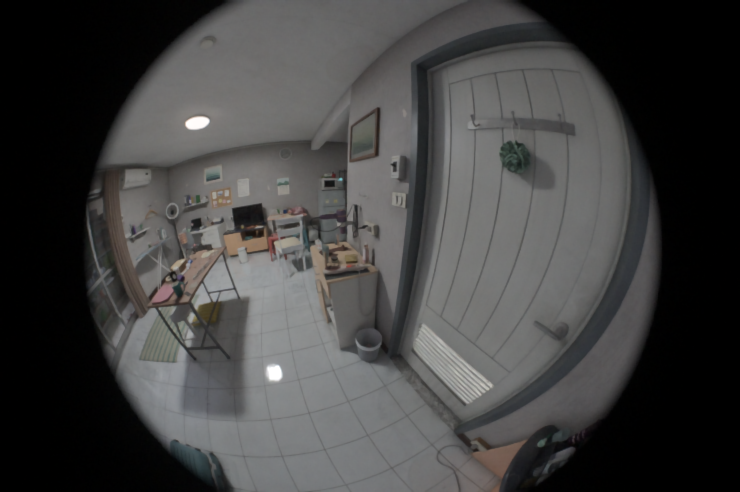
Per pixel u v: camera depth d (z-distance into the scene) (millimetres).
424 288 889
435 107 558
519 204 391
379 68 662
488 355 527
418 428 615
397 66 539
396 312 1015
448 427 578
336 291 1025
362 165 1117
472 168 520
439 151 630
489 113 368
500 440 241
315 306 1776
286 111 1416
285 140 2691
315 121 1934
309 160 3216
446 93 475
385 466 358
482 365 546
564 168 213
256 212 2916
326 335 1407
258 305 1645
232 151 2261
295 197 3389
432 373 882
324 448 458
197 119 678
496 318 509
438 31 233
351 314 1164
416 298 964
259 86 735
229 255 2671
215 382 625
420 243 832
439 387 814
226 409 467
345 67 748
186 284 726
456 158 570
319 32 321
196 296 1464
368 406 799
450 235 690
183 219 2065
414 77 486
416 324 993
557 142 201
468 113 442
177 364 517
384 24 291
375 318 1349
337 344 1322
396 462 383
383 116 780
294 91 1003
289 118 1653
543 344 304
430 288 851
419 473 279
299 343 1274
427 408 756
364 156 1027
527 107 233
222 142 1721
